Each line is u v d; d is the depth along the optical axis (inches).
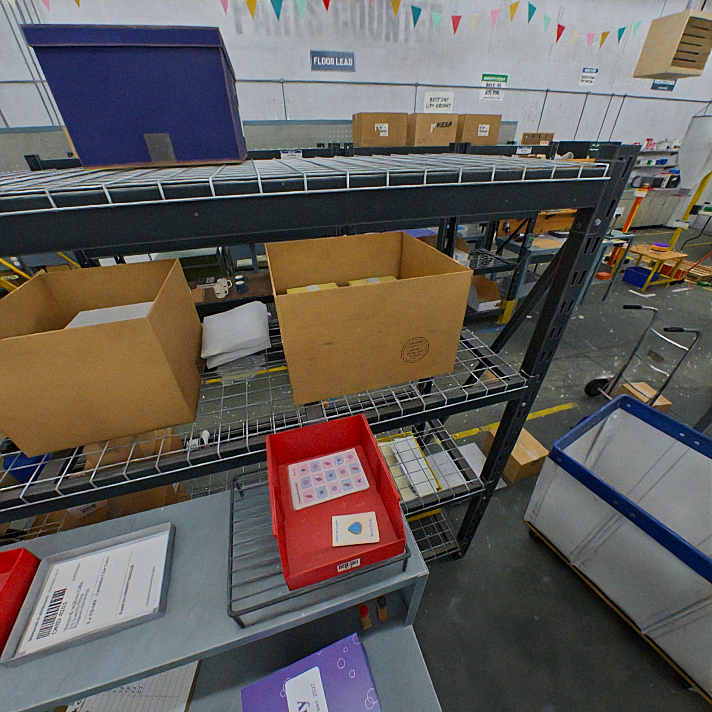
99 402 25.89
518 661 50.83
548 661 50.69
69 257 102.34
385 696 27.51
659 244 171.20
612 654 51.05
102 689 19.07
